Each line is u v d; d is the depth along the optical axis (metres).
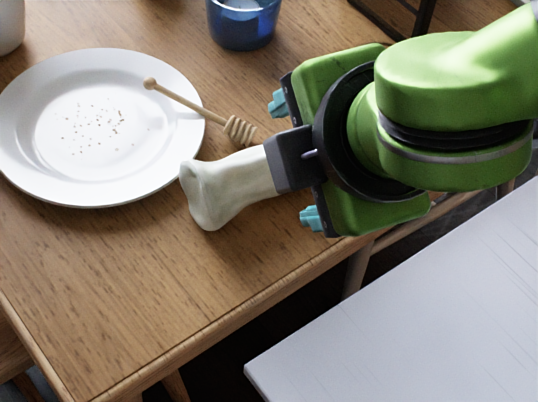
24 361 0.894
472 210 1.635
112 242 0.650
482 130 0.297
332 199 0.423
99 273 0.631
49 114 0.722
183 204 0.678
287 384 0.602
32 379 1.354
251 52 0.799
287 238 0.663
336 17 0.840
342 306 0.646
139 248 0.648
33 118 0.716
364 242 0.687
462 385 0.610
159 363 0.589
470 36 0.309
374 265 1.538
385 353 0.623
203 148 0.717
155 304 0.617
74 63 0.751
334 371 0.611
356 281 1.361
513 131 0.302
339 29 0.828
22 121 0.707
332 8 0.848
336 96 0.388
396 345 0.627
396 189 0.392
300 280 0.652
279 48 0.805
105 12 0.822
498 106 0.291
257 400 1.355
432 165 0.305
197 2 0.841
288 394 0.597
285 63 0.792
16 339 0.902
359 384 0.605
